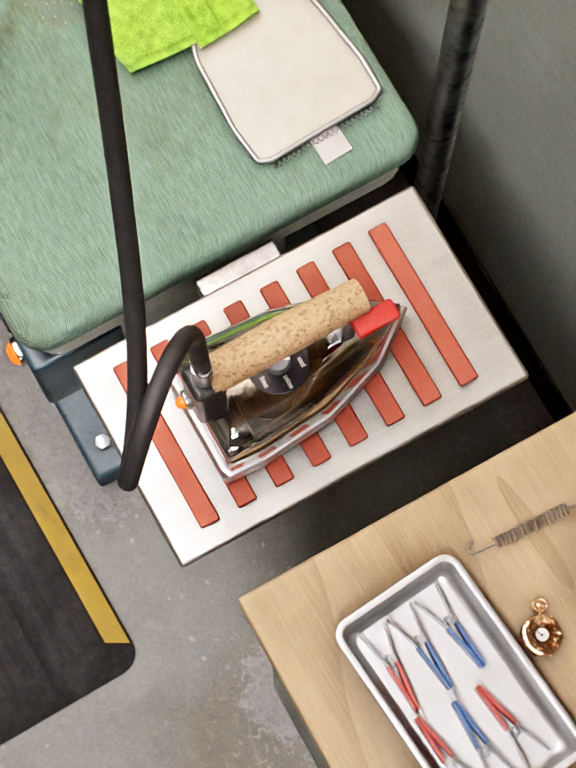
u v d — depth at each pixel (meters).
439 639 1.589
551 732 1.570
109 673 2.455
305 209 1.671
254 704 2.450
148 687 2.456
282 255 1.671
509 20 1.910
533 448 1.630
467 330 1.654
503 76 2.017
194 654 2.465
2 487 2.508
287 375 1.573
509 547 1.610
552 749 1.567
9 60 1.696
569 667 1.586
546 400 2.519
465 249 2.512
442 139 1.854
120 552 2.498
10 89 1.689
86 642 2.459
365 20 2.420
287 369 1.570
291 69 1.690
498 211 2.294
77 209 1.662
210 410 1.533
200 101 1.686
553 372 2.435
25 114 1.684
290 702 2.130
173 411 1.637
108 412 1.637
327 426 1.634
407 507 1.619
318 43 1.696
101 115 1.160
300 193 1.665
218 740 2.439
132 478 1.317
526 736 1.570
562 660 1.587
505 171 2.184
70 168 1.671
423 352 1.649
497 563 1.607
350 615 1.565
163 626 2.474
